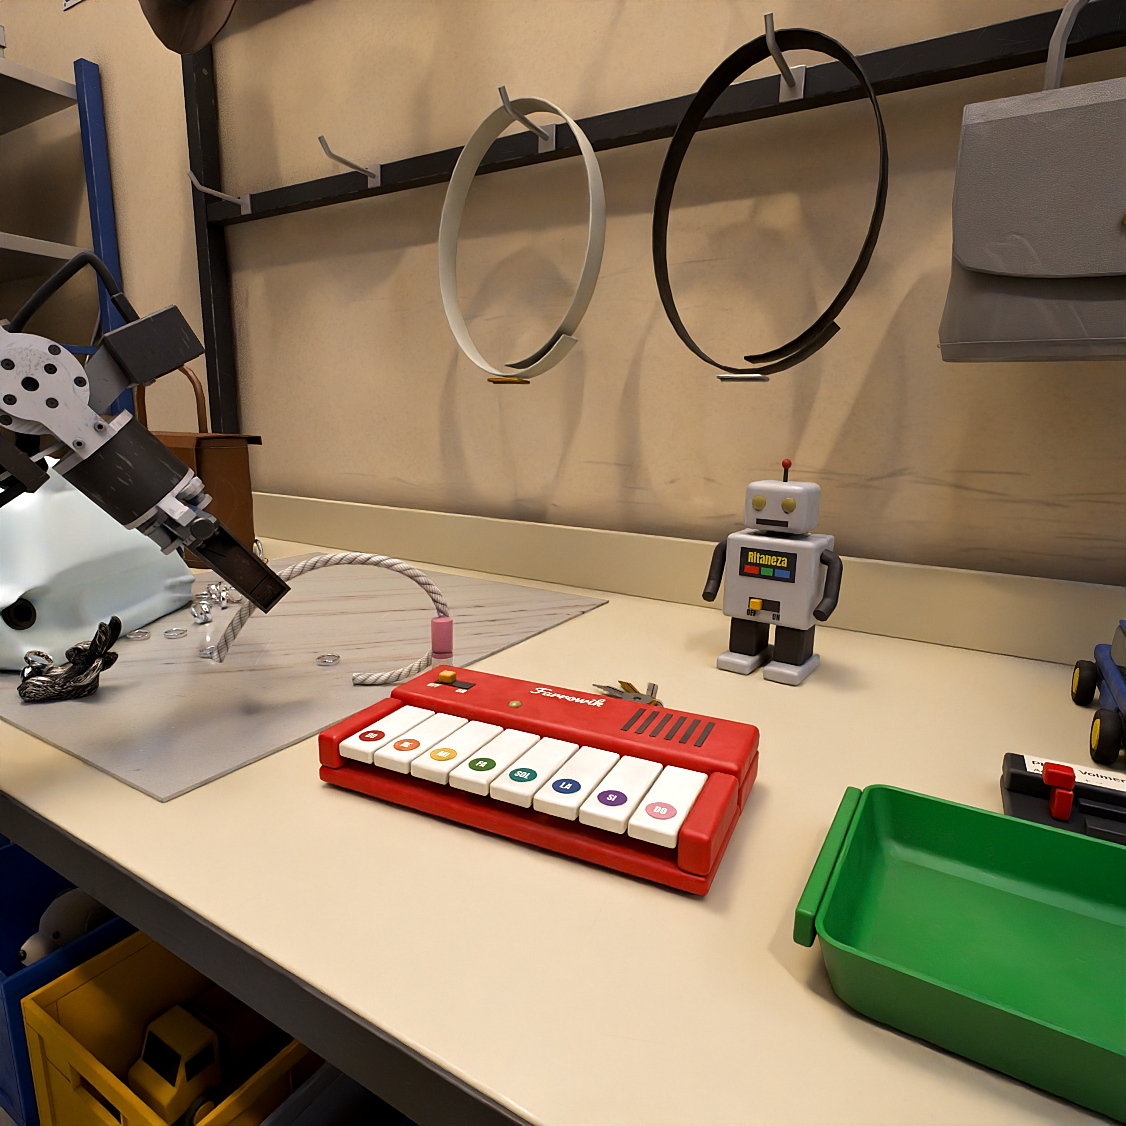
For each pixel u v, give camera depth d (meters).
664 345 0.872
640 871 0.341
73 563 0.611
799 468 0.812
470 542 1.036
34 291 1.644
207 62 1.188
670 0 0.801
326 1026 0.276
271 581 0.515
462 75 0.958
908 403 0.743
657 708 0.457
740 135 0.786
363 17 1.027
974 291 0.575
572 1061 0.249
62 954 0.836
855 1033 0.263
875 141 0.720
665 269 0.761
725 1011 0.272
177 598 0.779
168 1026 0.852
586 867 0.357
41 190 1.557
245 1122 0.678
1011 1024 0.233
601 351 0.918
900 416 0.749
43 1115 0.787
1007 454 0.705
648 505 0.919
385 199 1.061
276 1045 0.951
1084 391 0.665
